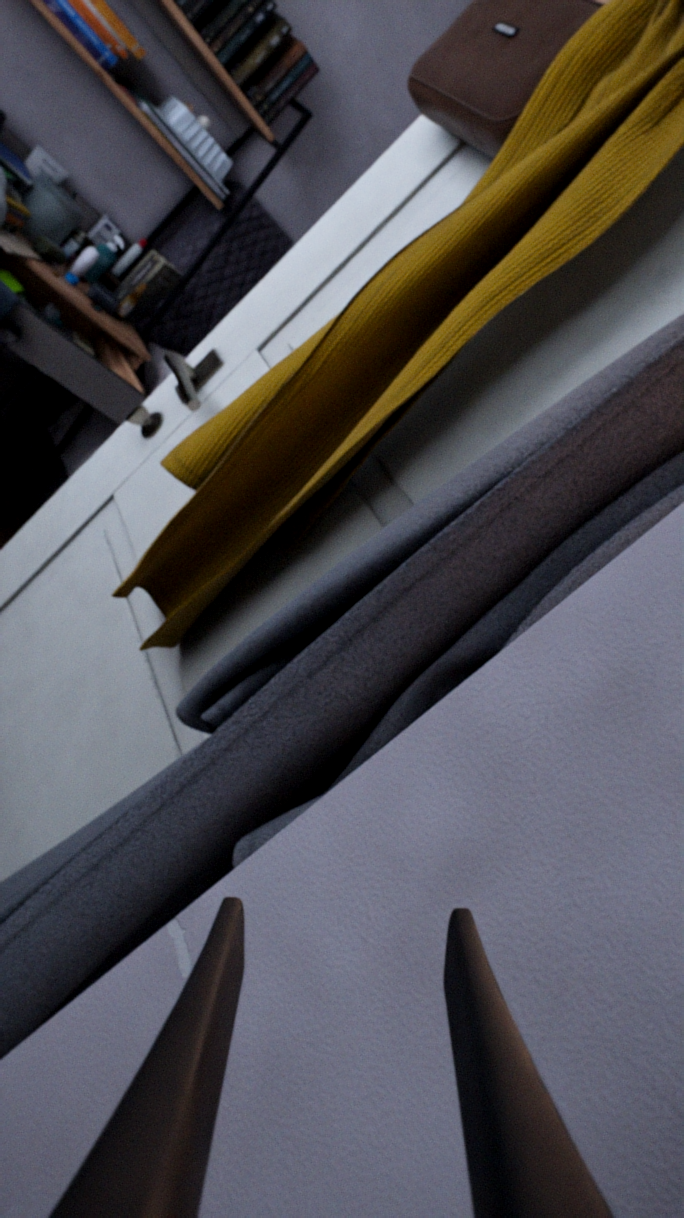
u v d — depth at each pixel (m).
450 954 0.124
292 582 0.833
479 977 0.112
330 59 2.656
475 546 0.533
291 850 0.321
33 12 2.229
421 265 0.740
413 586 0.540
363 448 0.820
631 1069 0.234
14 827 0.940
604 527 0.528
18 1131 0.346
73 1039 0.347
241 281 2.839
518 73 0.801
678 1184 0.219
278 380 0.781
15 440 3.061
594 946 0.250
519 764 0.283
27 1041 0.361
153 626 0.946
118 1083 0.327
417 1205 0.252
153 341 2.850
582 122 0.707
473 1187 0.096
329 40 2.614
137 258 2.799
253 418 0.788
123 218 2.719
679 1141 0.222
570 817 0.267
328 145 2.854
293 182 2.892
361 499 0.823
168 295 2.760
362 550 0.589
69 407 2.792
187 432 1.053
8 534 2.636
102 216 2.685
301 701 0.561
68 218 2.309
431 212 0.945
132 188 2.665
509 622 0.540
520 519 0.529
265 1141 0.285
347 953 0.293
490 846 0.278
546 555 0.553
